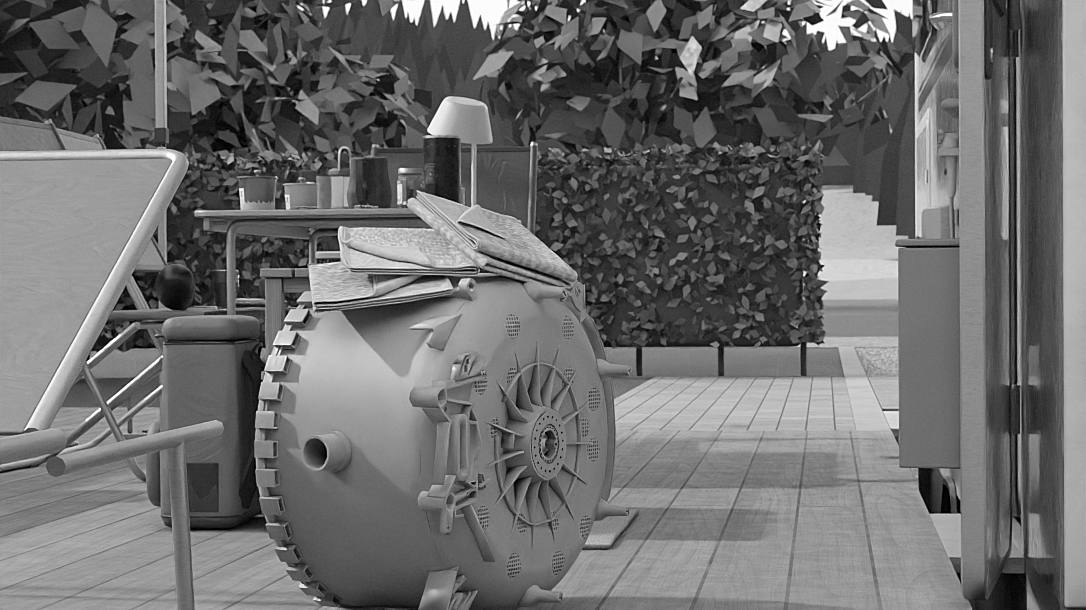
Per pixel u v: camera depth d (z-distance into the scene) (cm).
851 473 587.0
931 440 361.6
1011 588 438.8
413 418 307.9
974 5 339.8
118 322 1209.9
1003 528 385.3
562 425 328.4
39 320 275.5
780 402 940.2
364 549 316.8
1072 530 340.5
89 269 286.1
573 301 336.6
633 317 1206.7
